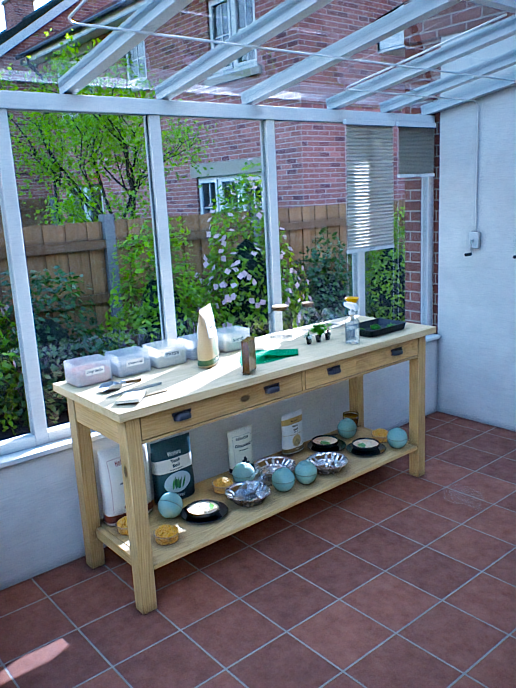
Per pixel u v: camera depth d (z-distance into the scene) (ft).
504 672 7.542
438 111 14.697
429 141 14.626
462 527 10.759
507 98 13.519
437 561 9.826
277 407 12.768
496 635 8.163
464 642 8.067
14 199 9.159
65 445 9.887
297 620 8.637
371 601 8.956
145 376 9.721
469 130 14.299
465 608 8.710
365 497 11.969
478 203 14.446
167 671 7.826
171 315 11.095
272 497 10.710
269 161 12.002
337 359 10.503
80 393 9.024
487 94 13.794
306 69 10.345
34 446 9.859
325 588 9.299
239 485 10.943
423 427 12.540
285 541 10.601
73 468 10.133
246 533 10.911
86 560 10.191
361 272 14.048
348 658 7.892
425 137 14.518
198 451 11.663
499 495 11.790
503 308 14.435
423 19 8.796
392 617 8.602
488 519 10.972
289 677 7.631
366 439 12.689
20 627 8.777
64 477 10.056
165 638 8.414
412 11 8.713
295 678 7.611
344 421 13.018
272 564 9.965
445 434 14.781
